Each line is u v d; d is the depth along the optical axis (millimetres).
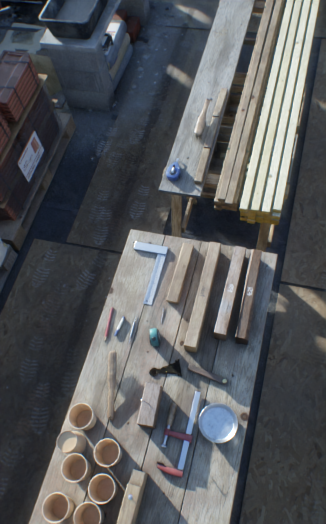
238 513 2371
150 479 1709
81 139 3694
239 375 1852
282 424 2538
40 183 3392
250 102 2709
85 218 3320
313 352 2703
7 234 3162
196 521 1630
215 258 2018
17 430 2674
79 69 3484
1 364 2872
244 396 1812
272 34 2961
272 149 2518
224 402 1809
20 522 2449
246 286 1941
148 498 1680
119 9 4188
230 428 1749
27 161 3139
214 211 3244
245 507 2371
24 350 2899
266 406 2591
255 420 2572
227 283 1957
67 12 3350
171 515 1647
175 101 3766
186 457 1731
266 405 2593
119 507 1677
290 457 2457
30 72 3020
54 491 1725
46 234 3303
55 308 3012
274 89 2725
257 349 1893
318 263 2964
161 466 1707
